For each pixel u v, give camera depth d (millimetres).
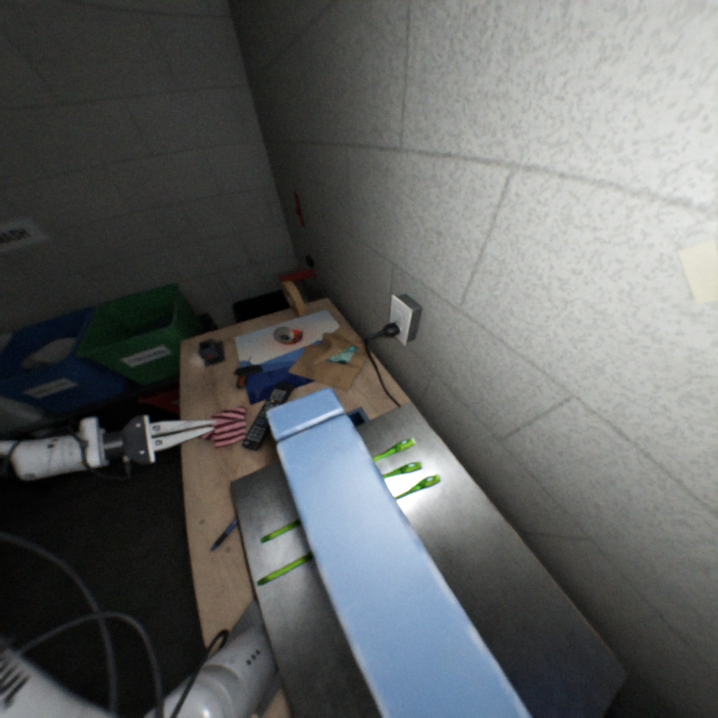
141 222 964
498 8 145
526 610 242
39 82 557
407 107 268
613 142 137
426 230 347
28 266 856
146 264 1097
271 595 262
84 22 525
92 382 956
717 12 87
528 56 148
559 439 290
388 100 287
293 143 657
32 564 907
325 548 128
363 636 101
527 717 77
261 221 1203
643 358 178
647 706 302
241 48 678
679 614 208
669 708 268
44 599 823
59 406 962
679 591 201
